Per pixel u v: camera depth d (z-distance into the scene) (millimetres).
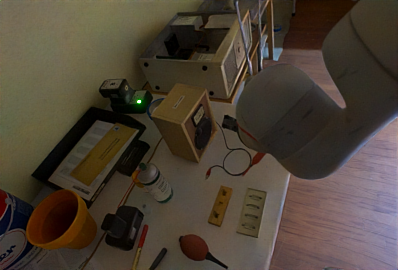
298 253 1166
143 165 576
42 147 827
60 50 833
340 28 144
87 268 609
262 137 205
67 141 883
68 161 860
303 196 1339
